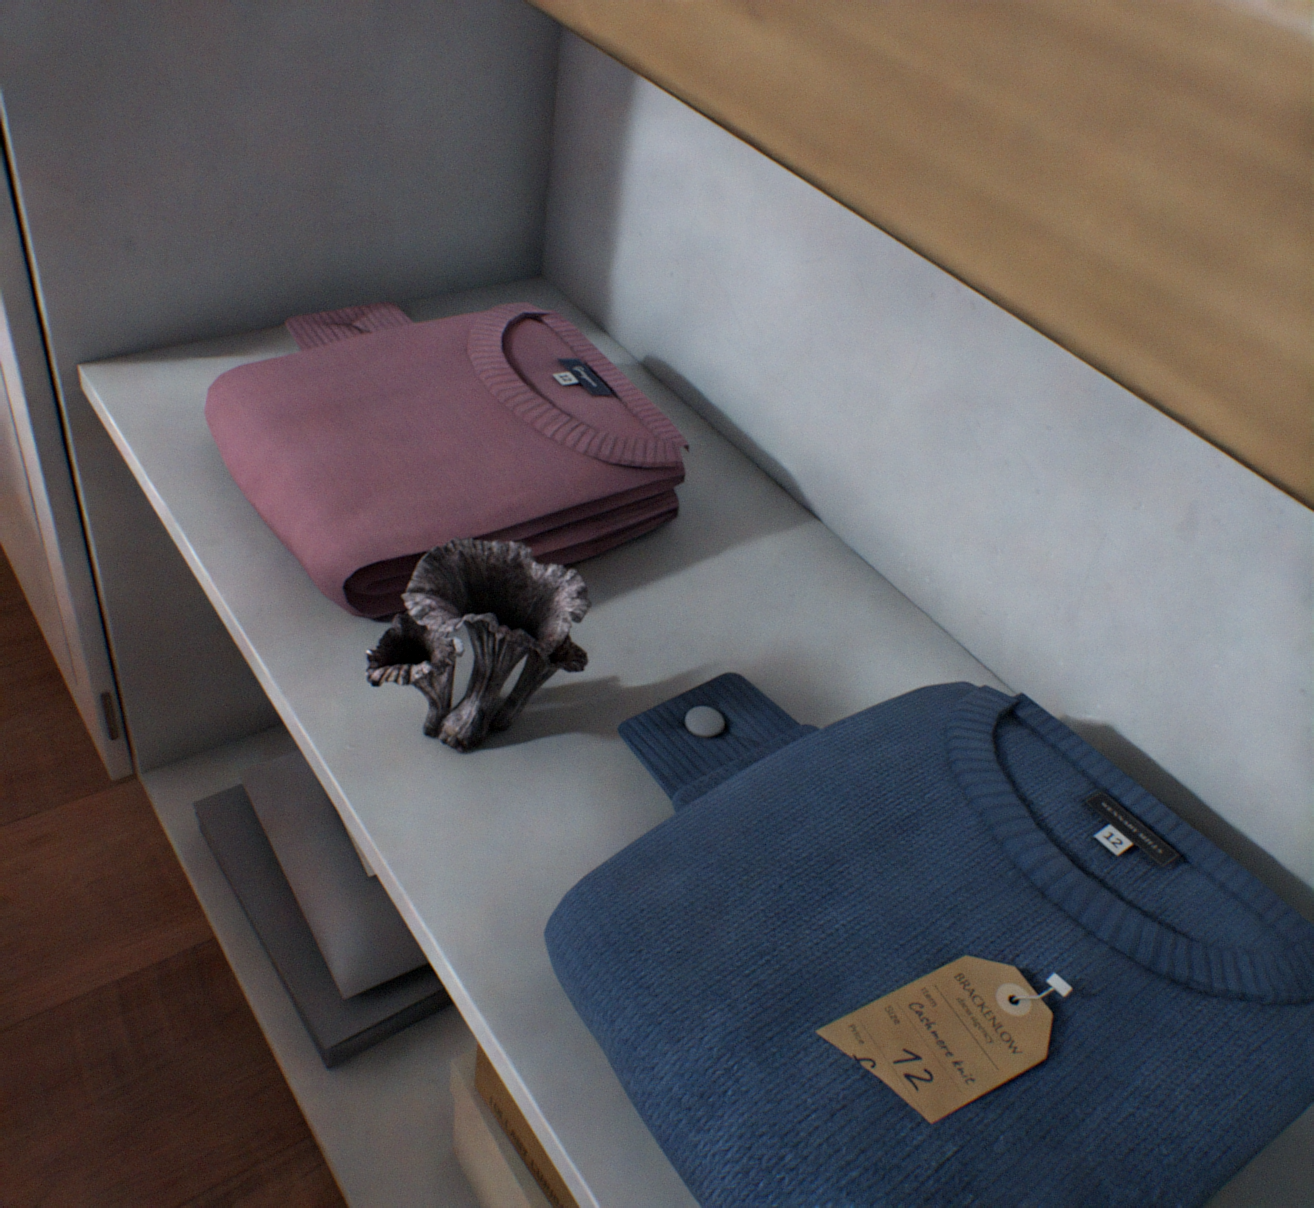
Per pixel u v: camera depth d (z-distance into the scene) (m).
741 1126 0.405
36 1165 0.863
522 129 0.850
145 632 0.923
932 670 0.663
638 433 0.699
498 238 0.893
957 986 0.449
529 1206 0.684
